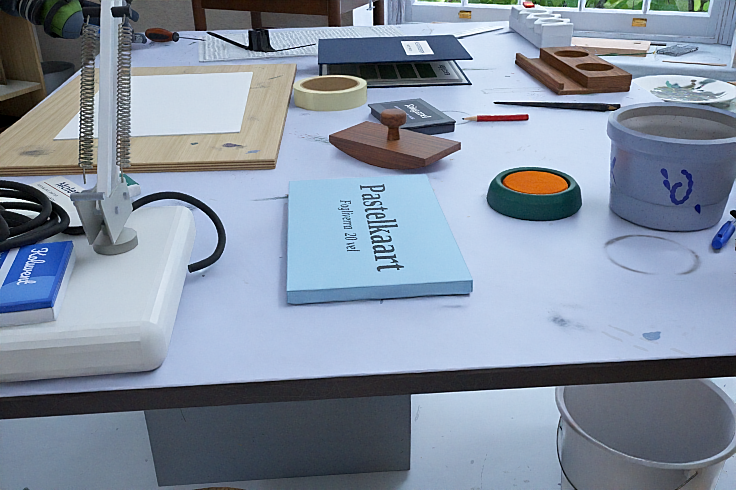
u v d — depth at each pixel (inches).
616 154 24.94
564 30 49.86
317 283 20.89
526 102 38.15
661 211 24.29
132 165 30.40
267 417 52.28
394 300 20.98
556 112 37.22
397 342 19.08
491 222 25.58
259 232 25.21
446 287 20.96
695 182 23.51
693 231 24.62
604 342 18.90
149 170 30.52
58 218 22.13
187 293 21.57
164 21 121.78
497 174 29.68
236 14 115.83
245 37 56.00
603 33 109.08
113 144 21.40
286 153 32.46
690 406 49.09
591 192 27.80
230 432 52.66
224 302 21.06
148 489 54.30
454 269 21.48
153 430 52.10
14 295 17.70
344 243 23.15
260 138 32.91
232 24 116.87
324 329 19.69
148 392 17.66
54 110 37.54
